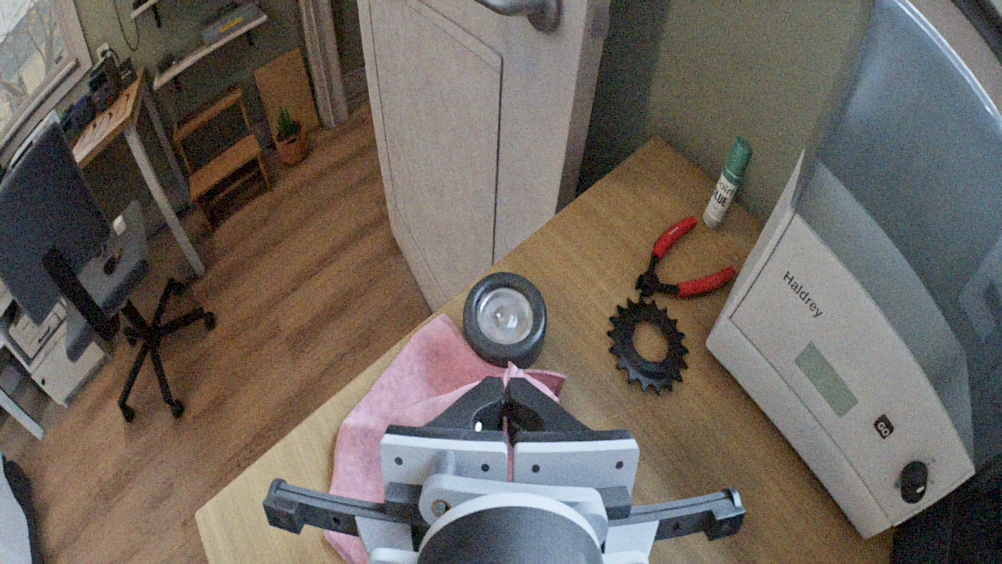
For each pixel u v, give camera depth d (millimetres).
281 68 1698
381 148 1189
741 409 259
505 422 192
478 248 722
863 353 156
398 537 100
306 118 1923
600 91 527
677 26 380
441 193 804
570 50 329
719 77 366
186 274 1375
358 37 1975
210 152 1631
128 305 914
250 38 1490
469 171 636
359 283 1394
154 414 1007
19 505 446
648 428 253
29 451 692
